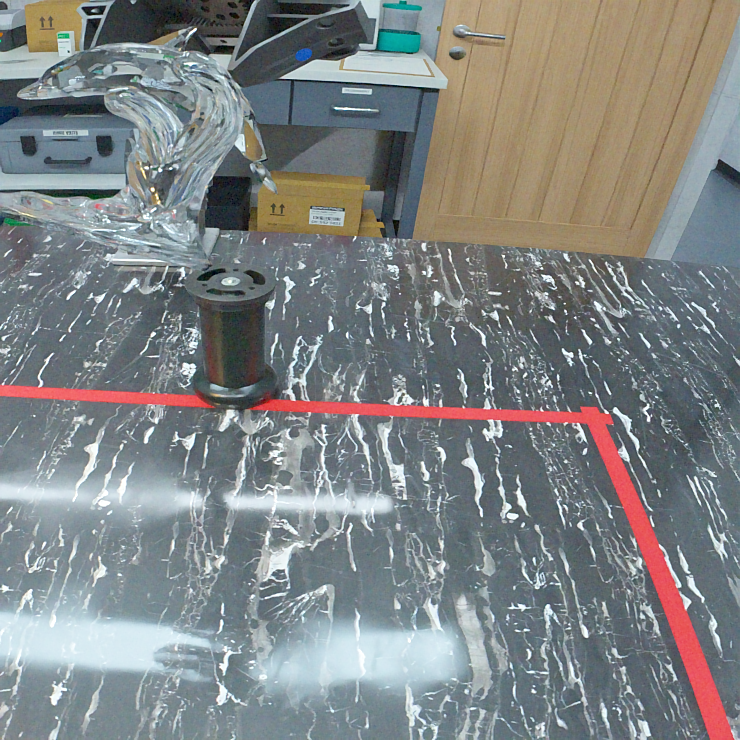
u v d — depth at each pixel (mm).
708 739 377
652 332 806
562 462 599
